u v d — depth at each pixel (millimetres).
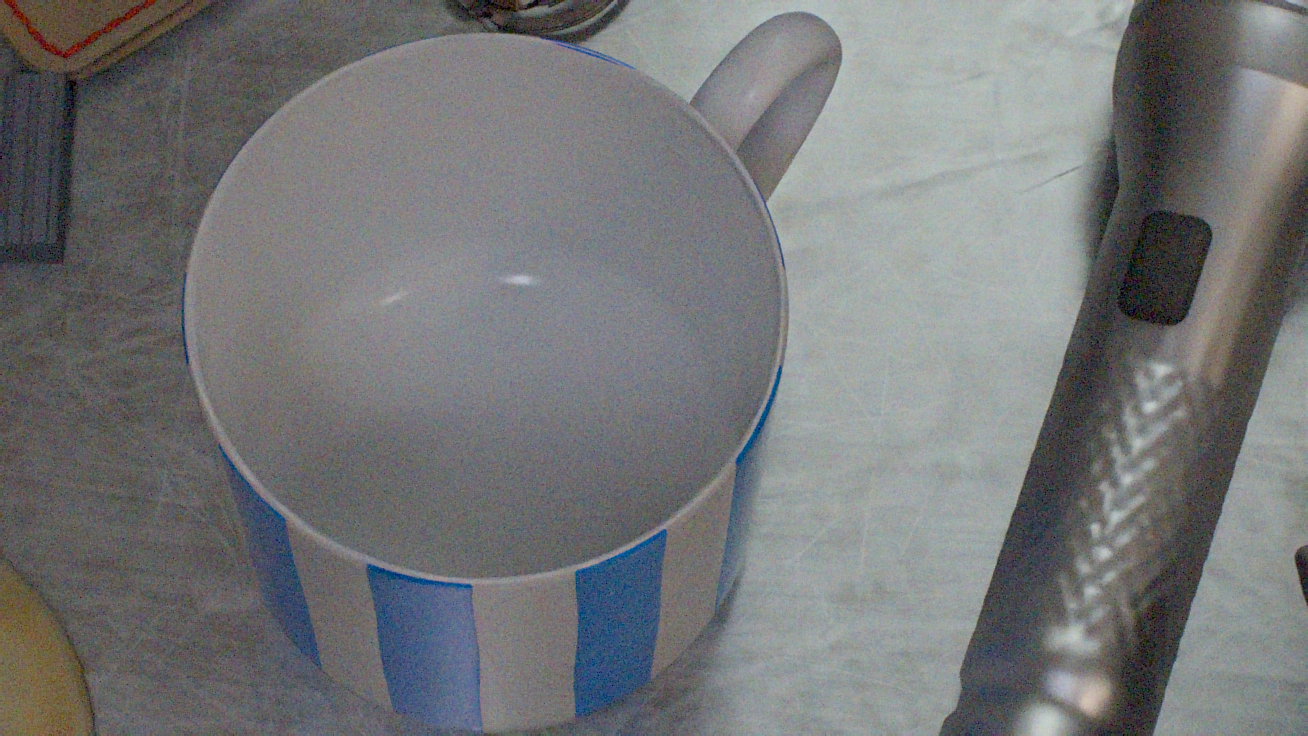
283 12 590
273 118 495
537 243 563
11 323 569
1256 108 544
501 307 567
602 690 533
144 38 582
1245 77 544
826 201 580
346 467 557
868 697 551
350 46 588
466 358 564
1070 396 541
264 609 554
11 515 558
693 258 535
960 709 529
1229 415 539
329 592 494
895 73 589
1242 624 556
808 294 574
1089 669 521
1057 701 521
